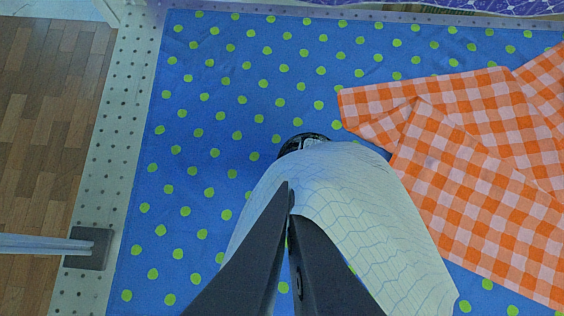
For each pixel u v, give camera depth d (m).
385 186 0.227
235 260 0.082
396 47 0.621
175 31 0.643
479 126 0.575
